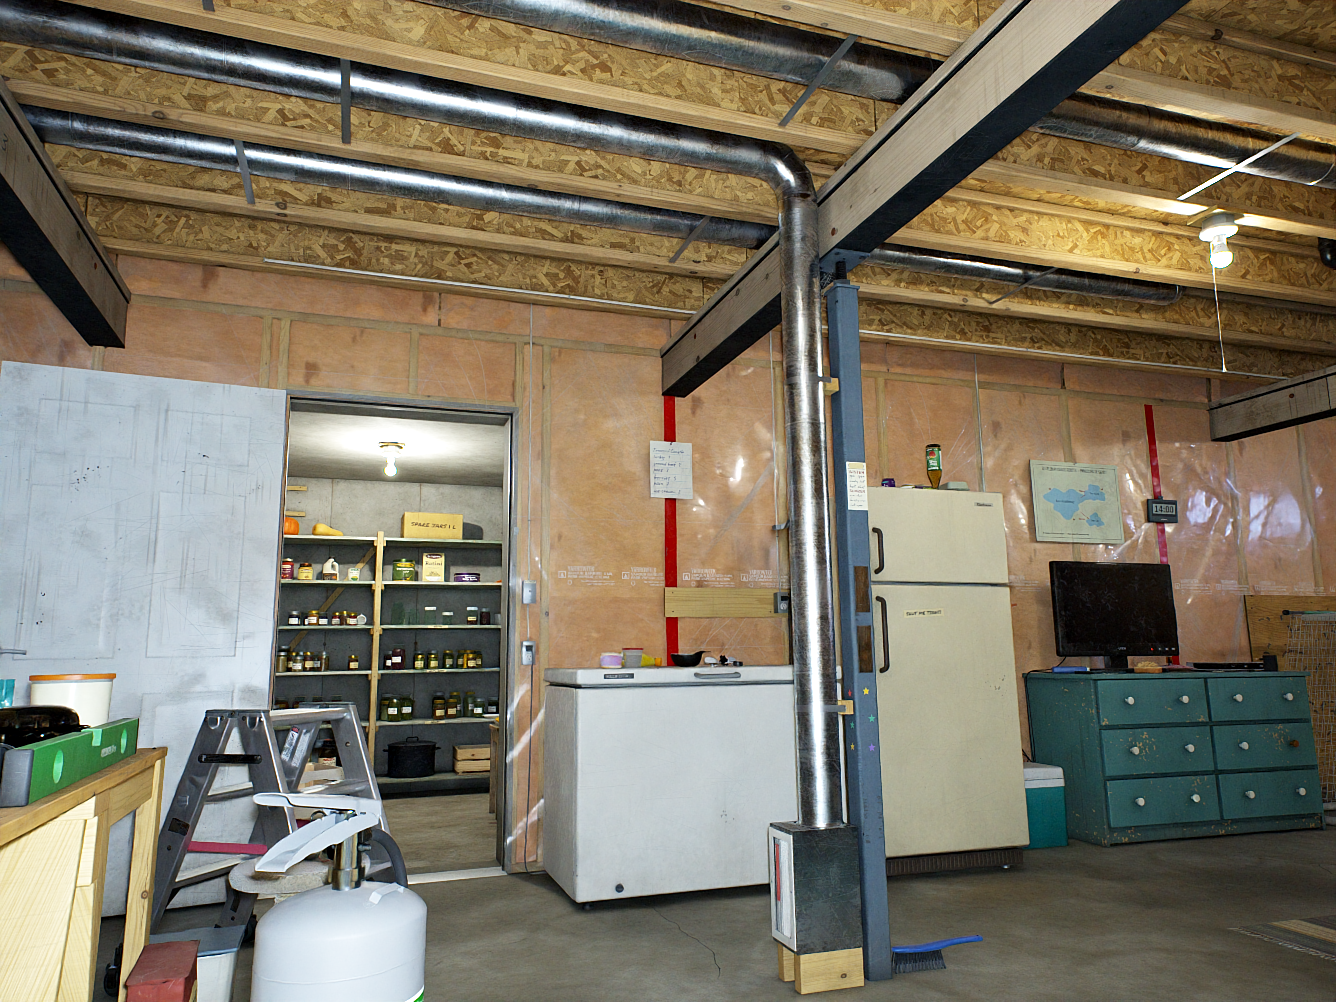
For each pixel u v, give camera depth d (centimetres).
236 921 301.6
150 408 367.7
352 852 116.2
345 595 650.9
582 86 249.9
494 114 265.4
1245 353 527.6
